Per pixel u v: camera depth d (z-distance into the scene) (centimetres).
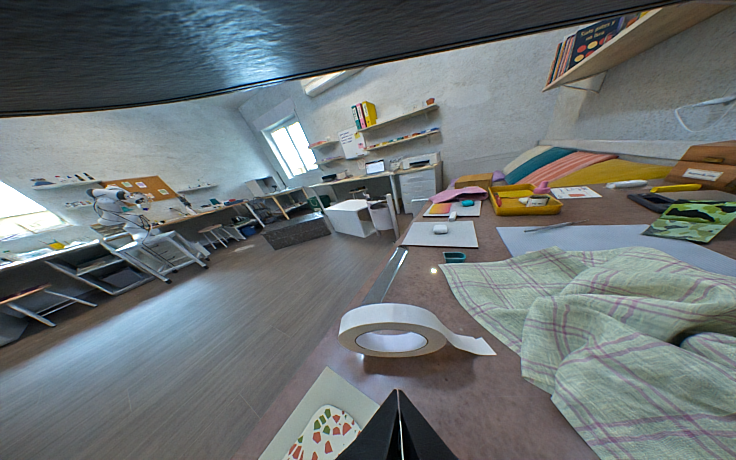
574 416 11.7
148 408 74.6
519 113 170.4
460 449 11.9
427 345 15.8
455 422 13.1
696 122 55.1
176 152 256.9
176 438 63.0
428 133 195.7
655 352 11.4
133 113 222.2
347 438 13.3
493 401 13.7
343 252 173.5
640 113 74.3
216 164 297.9
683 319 12.5
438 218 50.9
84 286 202.3
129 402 78.7
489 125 185.6
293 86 247.9
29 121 170.9
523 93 161.0
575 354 14.0
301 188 378.2
